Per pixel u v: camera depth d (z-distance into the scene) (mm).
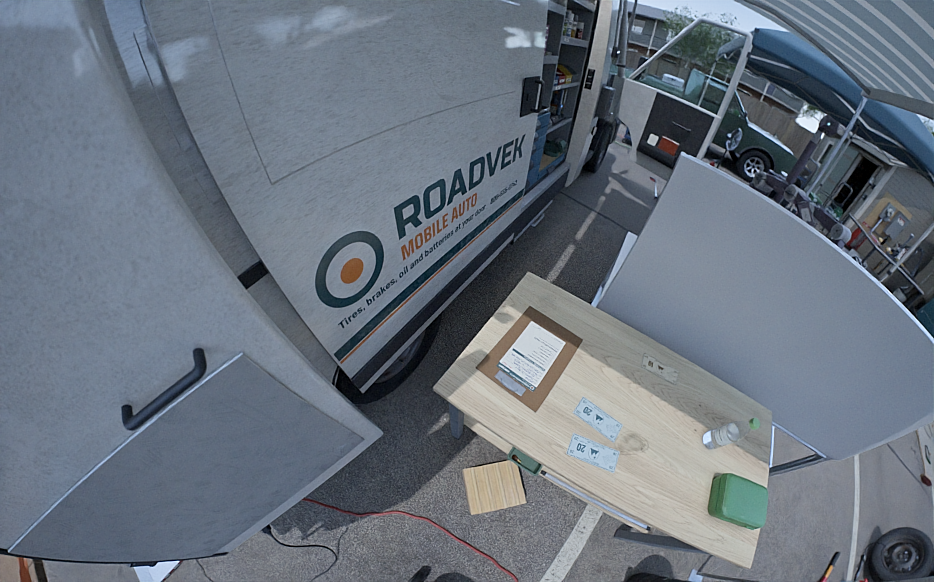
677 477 604
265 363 370
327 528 1075
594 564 991
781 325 634
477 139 886
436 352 1800
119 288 161
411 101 588
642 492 590
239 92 298
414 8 443
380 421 1489
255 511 549
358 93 471
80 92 68
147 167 144
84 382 146
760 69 2579
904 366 294
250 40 265
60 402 119
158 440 248
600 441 694
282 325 659
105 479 176
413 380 1668
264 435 437
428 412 1543
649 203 3216
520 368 840
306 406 494
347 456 815
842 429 548
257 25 258
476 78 720
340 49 388
